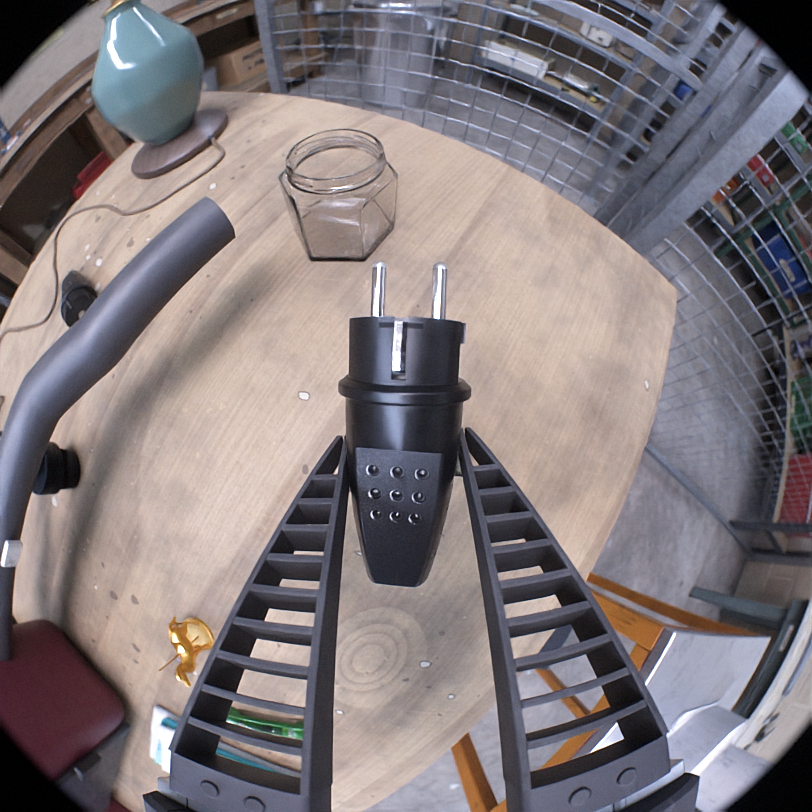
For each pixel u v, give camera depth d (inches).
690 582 36.78
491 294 8.88
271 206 8.99
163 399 7.63
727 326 47.75
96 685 4.34
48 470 5.24
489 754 29.55
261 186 9.15
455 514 7.72
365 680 6.69
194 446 7.49
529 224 9.57
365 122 10.18
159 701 5.58
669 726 5.06
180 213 8.79
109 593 6.28
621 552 37.18
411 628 7.10
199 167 9.29
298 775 5.41
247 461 7.56
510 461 8.05
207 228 4.79
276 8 33.30
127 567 6.59
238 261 8.53
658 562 37.19
